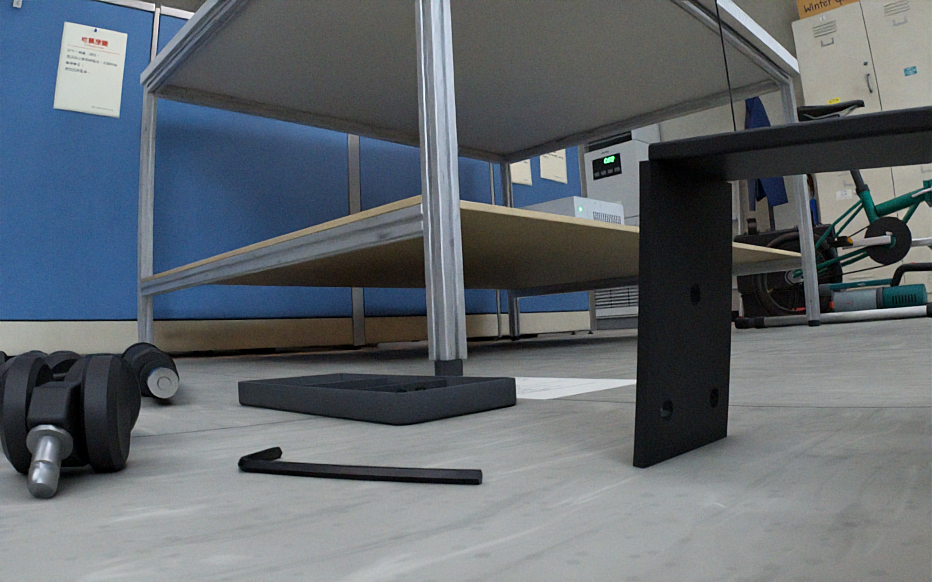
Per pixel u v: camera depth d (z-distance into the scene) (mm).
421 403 386
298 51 1641
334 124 2183
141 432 365
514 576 134
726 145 215
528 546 154
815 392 391
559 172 3343
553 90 2032
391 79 1878
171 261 1982
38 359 244
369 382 538
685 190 250
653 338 233
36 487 196
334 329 2361
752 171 247
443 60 823
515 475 234
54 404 219
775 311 2299
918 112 166
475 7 1465
